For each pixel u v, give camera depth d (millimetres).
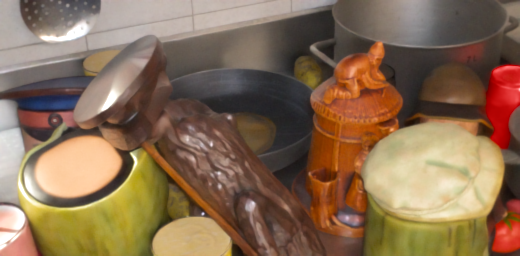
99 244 778
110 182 770
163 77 764
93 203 752
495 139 1125
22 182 780
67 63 1223
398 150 808
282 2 1347
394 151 809
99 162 791
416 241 793
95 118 721
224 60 1329
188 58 1301
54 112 959
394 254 813
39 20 1165
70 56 1228
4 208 793
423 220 784
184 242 793
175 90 1254
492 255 878
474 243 795
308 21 1356
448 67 1047
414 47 1099
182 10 1282
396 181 786
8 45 1199
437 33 1353
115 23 1248
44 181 778
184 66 1305
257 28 1324
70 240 771
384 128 925
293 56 1379
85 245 776
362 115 920
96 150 804
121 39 1265
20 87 1056
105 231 769
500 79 1108
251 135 1187
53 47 1228
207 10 1299
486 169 796
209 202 816
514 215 937
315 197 964
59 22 1180
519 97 1090
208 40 1299
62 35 1187
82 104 783
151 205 810
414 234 790
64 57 1225
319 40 1384
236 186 806
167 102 838
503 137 1119
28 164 797
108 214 760
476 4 1279
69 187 770
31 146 980
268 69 1372
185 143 790
